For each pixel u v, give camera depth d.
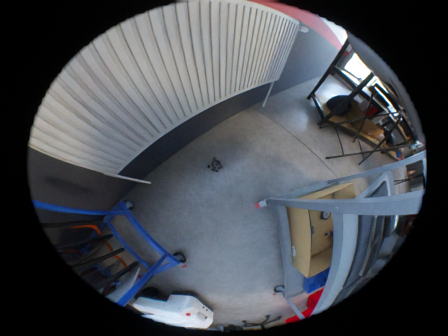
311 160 0.906
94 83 0.101
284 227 0.557
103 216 0.652
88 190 0.394
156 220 0.722
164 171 0.845
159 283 0.485
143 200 0.765
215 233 0.714
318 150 0.942
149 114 0.323
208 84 0.376
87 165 0.238
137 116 0.292
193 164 0.868
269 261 0.631
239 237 0.708
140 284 0.142
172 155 0.887
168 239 0.678
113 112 0.213
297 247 0.446
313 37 0.319
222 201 0.791
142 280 0.170
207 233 0.712
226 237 0.706
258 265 0.620
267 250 0.668
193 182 0.827
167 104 0.348
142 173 0.759
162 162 0.858
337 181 0.598
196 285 0.522
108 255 0.288
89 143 0.209
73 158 0.172
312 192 0.613
